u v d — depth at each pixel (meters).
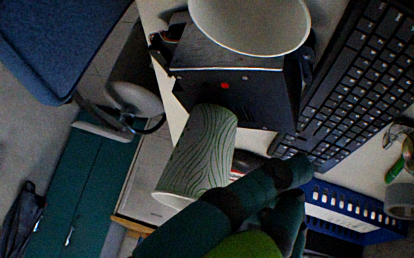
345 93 0.284
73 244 2.222
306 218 0.816
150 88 0.818
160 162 2.134
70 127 2.449
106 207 2.242
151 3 0.298
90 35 0.280
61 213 2.296
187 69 0.259
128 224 2.060
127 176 2.172
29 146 1.995
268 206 0.175
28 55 0.225
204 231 0.109
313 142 0.437
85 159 2.363
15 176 1.941
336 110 0.324
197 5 0.170
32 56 0.229
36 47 0.224
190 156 0.288
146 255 0.107
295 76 0.260
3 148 1.737
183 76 0.272
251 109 0.285
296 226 0.125
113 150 2.337
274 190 0.129
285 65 0.216
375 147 0.383
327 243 0.840
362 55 0.215
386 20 0.158
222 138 0.293
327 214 0.728
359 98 0.278
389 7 0.144
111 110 2.472
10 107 1.674
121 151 2.323
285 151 0.513
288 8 0.172
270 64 0.213
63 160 2.398
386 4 0.143
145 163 2.152
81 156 2.376
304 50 0.222
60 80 0.278
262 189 0.127
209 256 0.104
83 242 2.212
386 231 0.630
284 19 0.175
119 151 2.326
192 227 0.110
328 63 0.259
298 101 0.287
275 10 0.183
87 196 2.289
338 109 0.319
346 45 0.219
